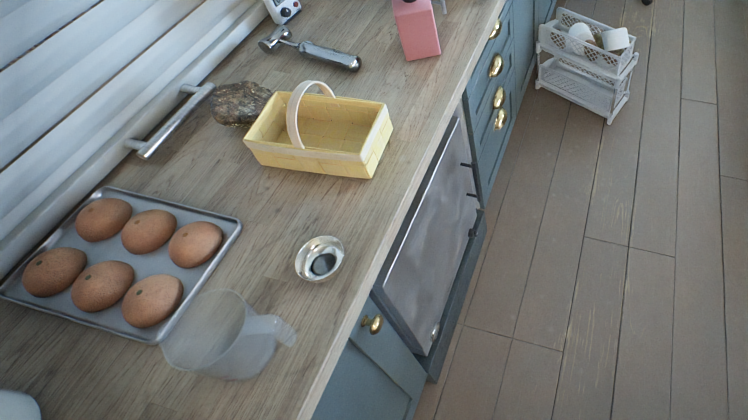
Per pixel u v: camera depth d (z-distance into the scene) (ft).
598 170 6.233
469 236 4.889
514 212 5.814
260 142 2.533
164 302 2.121
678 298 5.113
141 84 2.805
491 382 4.571
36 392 1.949
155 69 2.873
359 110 2.813
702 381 4.578
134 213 2.495
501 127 5.072
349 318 2.179
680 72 7.494
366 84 3.157
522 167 6.265
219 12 3.256
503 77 5.138
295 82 3.169
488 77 4.502
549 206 5.871
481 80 4.180
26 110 2.302
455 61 3.311
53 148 2.410
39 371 2.001
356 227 2.452
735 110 6.951
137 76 2.771
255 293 2.223
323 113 2.888
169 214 2.445
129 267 2.272
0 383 1.971
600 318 4.972
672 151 6.444
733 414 4.395
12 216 2.301
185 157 2.752
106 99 2.624
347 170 2.595
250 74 3.221
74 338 2.089
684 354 4.739
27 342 2.078
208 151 2.781
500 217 5.768
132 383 1.971
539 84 7.153
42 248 2.333
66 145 2.466
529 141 6.559
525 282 5.229
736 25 8.300
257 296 2.213
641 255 5.441
